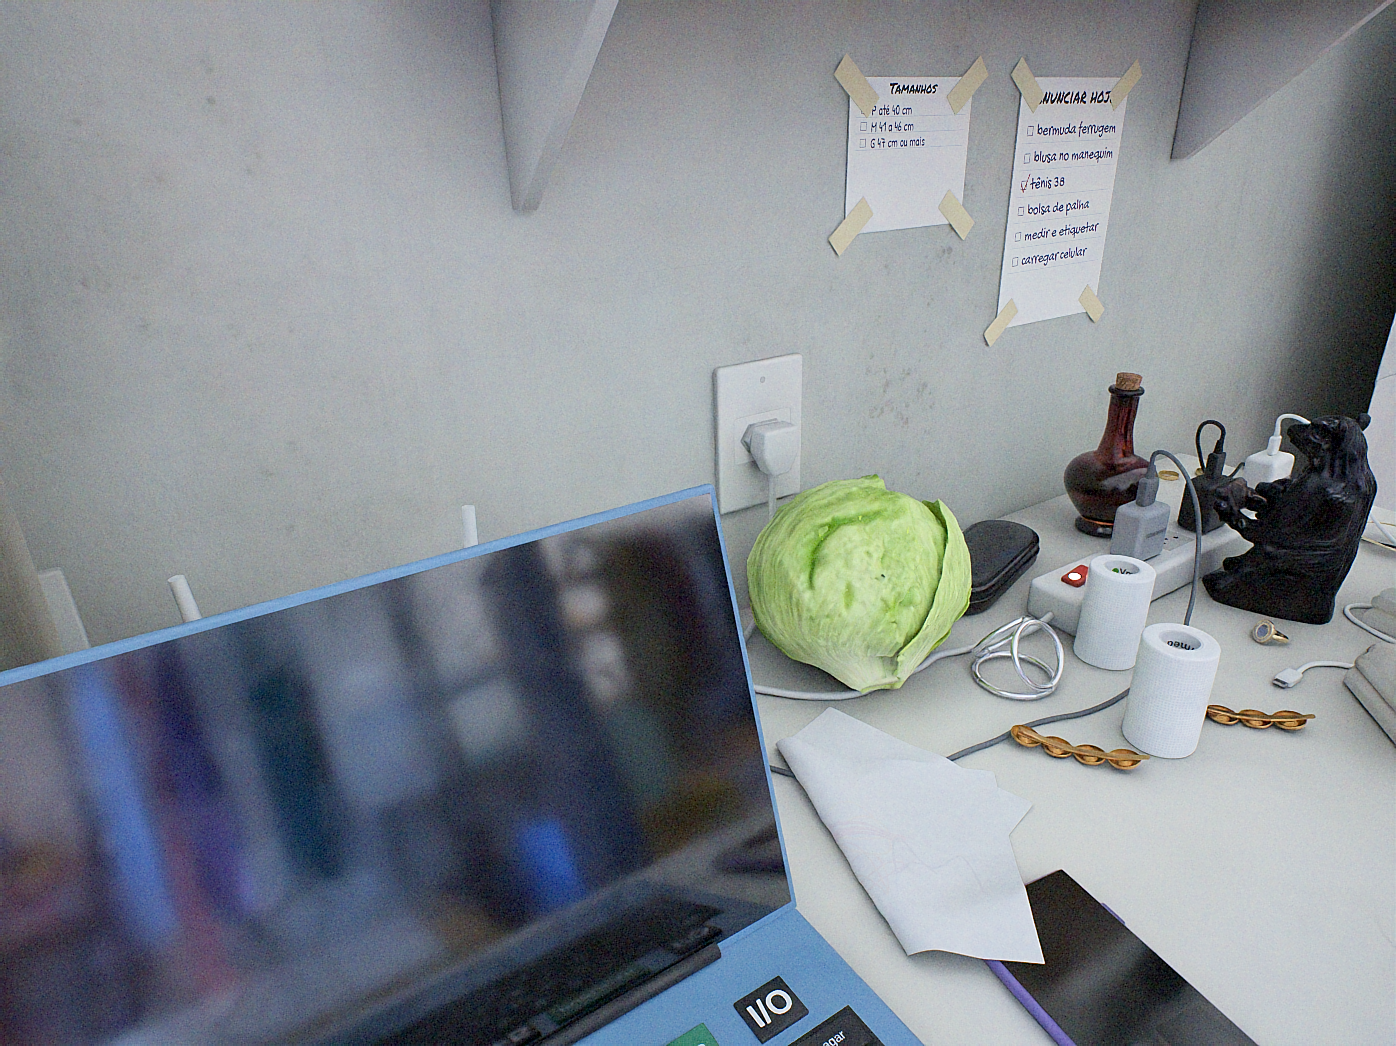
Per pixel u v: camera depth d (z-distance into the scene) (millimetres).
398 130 491
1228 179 945
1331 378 1247
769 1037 377
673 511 397
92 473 467
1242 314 1055
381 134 487
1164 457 1068
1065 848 492
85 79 412
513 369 576
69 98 411
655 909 399
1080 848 491
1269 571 698
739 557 741
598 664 380
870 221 694
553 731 371
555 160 497
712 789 412
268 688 315
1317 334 1179
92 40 409
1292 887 462
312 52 457
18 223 416
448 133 506
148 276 451
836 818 503
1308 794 525
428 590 343
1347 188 1092
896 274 731
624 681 387
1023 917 438
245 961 314
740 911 423
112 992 294
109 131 423
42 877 283
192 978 306
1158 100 839
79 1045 290
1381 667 591
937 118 696
